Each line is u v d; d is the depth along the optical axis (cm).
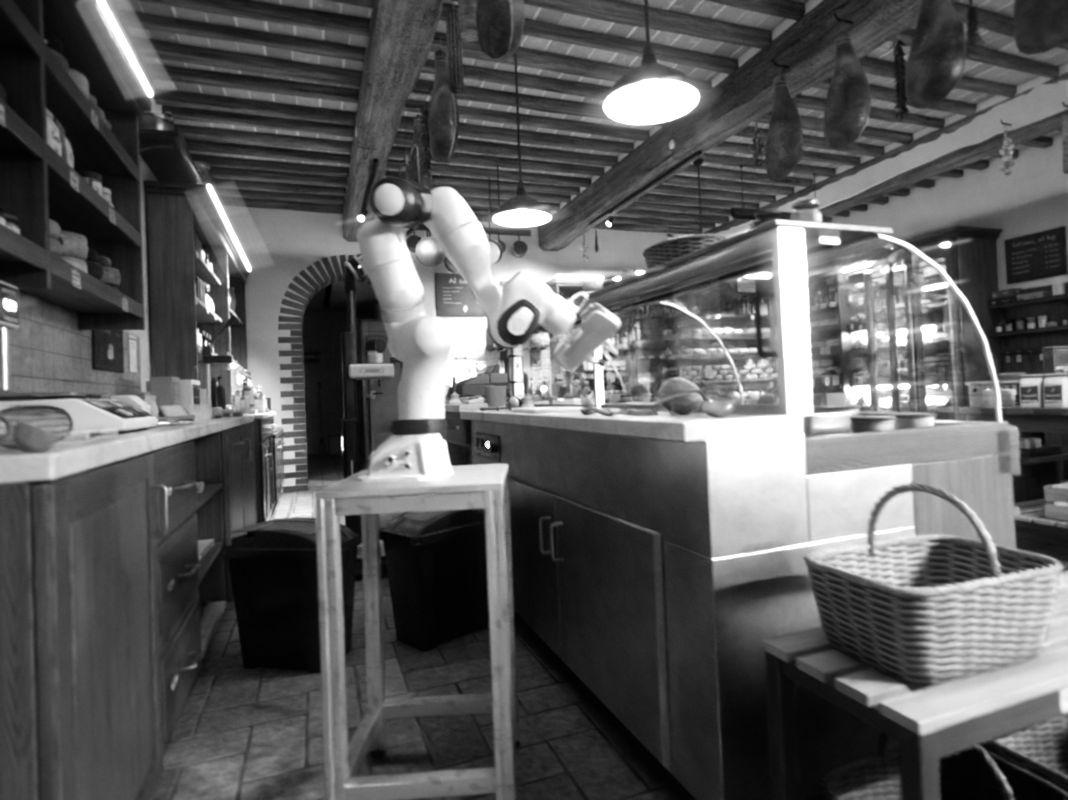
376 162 475.5
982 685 94.6
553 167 595.5
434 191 144.8
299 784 157.8
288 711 195.6
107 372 308.5
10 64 178.8
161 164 402.3
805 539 130.6
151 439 145.6
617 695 158.4
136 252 281.0
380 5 293.7
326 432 1180.6
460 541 248.2
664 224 813.4
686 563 130.5
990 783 117.3
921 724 85.3
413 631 240.4
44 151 181.5
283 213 689.5
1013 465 154.8
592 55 409.2
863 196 622.3
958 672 95.9
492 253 580.2
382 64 340.5
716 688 122.0
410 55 332.5
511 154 551.6
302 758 169.3
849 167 630.0
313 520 242.3
